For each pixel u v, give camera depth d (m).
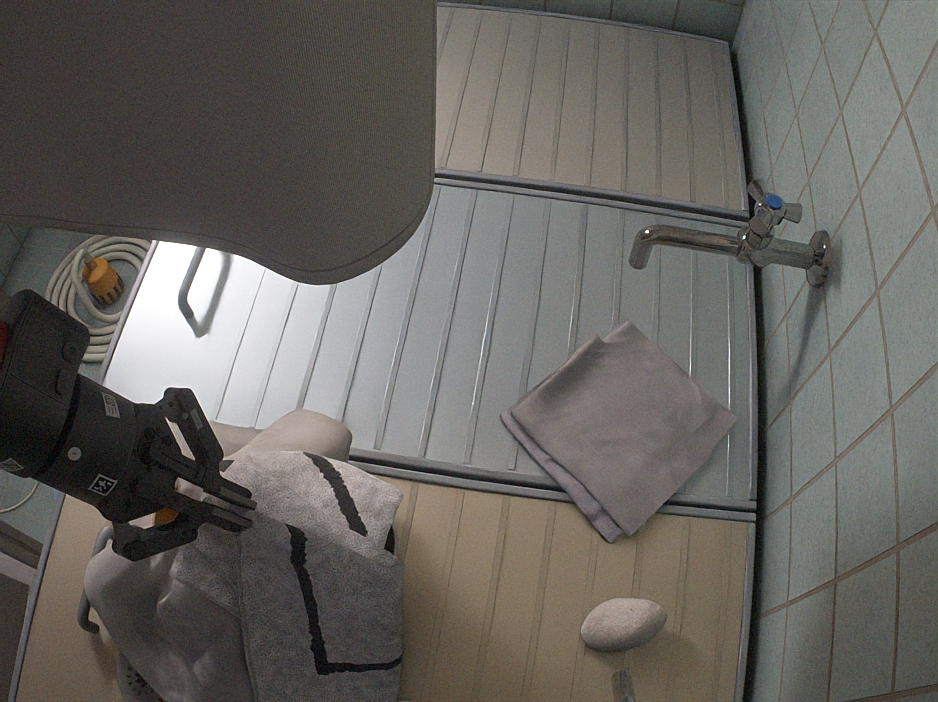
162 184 0.470
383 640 0.551
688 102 0.972
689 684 0.619
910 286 0.454
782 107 0.795
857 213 0.562
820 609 0.518
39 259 1.646
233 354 0.789
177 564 0.557
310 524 0.568
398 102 0.412
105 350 1.503
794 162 0.743
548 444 0.722
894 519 0.430
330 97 0.378
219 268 0.845
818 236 0.636
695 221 0.872
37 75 0.385
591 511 0.695
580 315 0.810
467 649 0.643
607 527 0.691
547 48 1.026
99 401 0.419
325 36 0.344
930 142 0.429
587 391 0.756
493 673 0.632
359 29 0.351
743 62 0.992
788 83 0.773
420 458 0.731
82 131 0.430
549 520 0.701
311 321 0.809
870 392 0.504
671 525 0.696
